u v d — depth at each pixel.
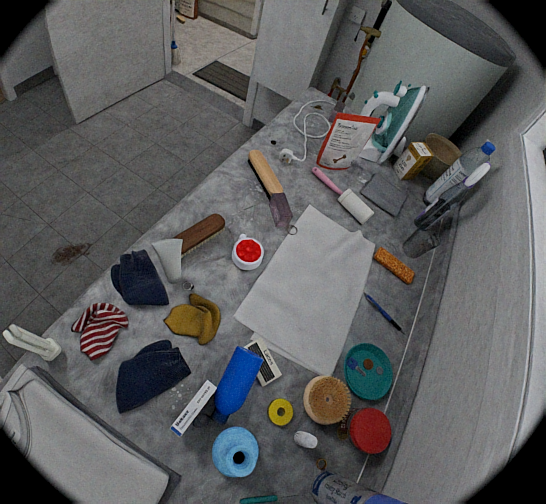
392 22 0.946
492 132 0.938
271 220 0.755
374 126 0.796
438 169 0.922
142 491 0.387
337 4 1.227
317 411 0.499
